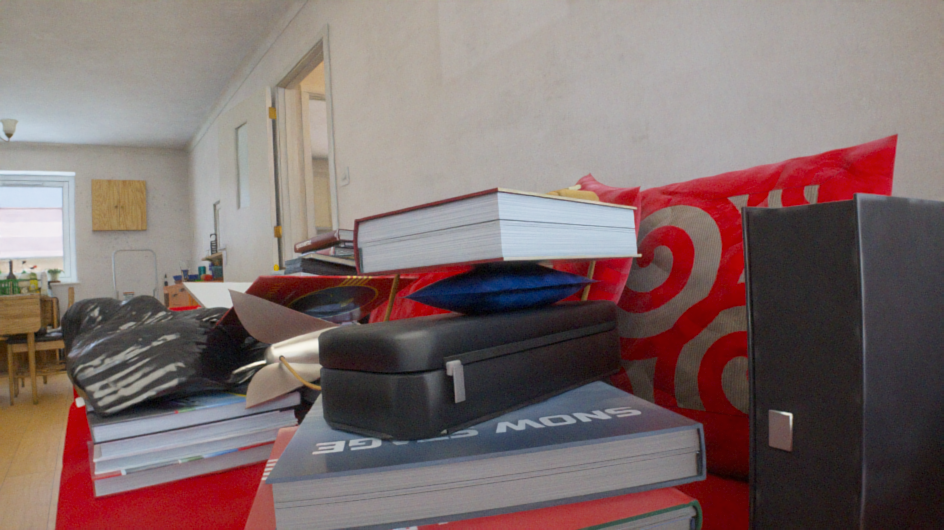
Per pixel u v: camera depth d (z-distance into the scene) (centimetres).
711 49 113.7
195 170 583.9
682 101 120.0
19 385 417.7
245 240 362.8
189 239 621.4
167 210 608.4
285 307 86.0
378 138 236.2
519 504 32.7
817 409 30.4
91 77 385.4
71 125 487.1
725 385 60.9
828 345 29.9
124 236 579.0
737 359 60.7
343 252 163.5
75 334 99.8
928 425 32.7
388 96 227.9
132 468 67.9
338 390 40.1
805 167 66.2
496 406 40.2
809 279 30.8
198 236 578.3
